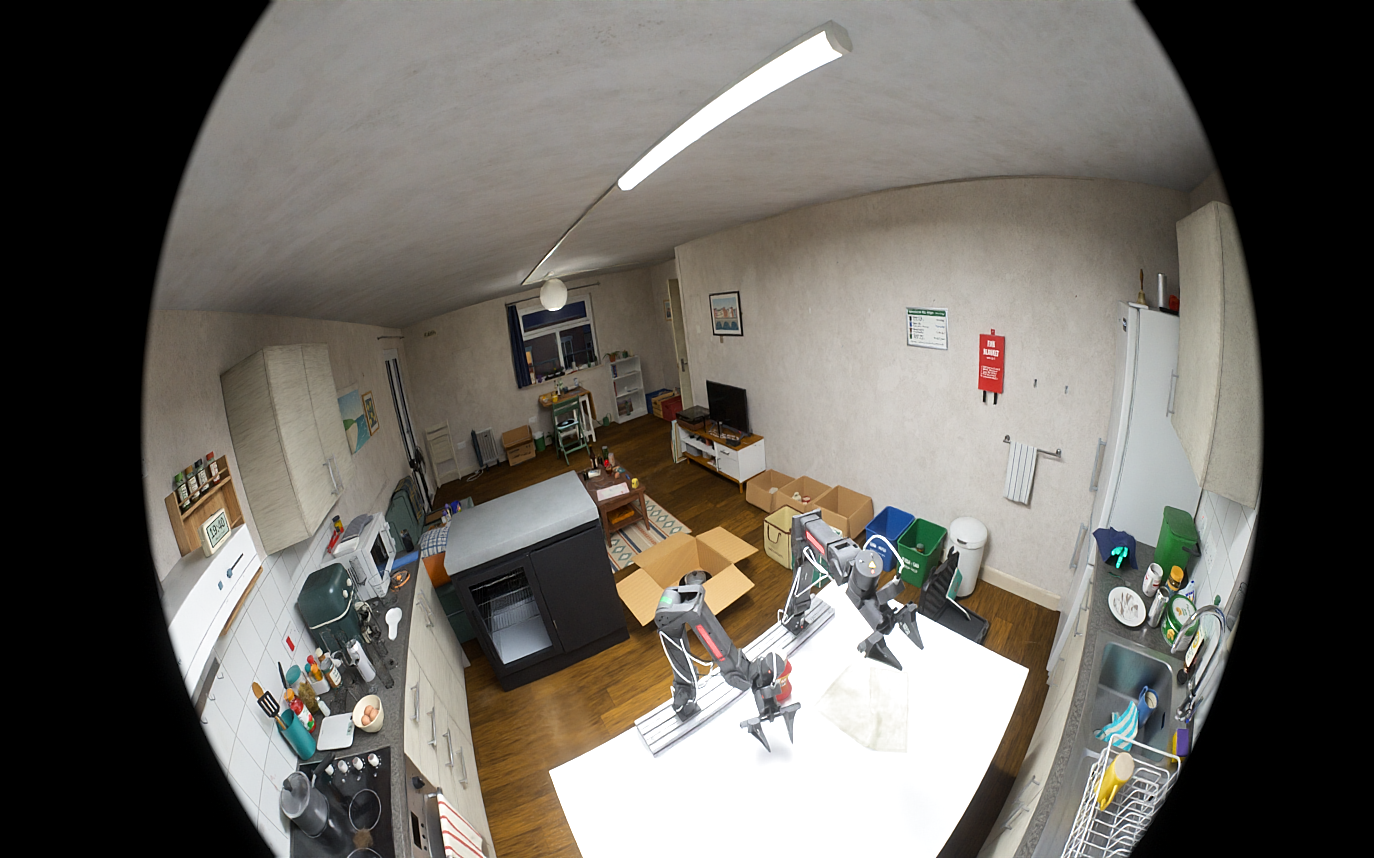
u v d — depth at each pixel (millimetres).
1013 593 1916
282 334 1155
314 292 1197
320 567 1232
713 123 974
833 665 1102
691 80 802
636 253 4485
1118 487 937
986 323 1849
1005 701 741
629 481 3626
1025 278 1549
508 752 1560
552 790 1385
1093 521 1217
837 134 1245
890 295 2405
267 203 387
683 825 703
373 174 659
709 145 1316
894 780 691
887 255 2333
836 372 3008
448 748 1127
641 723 980
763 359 3735
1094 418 1320
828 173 1834
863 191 2275
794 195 2379
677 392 7049
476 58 469
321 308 1517
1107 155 682
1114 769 241
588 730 1742
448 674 1599
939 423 2304
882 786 689
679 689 952
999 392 1837
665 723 970
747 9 521
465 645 2311
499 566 1836
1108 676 566
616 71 695
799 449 3603
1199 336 353
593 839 661
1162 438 694
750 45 656
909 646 1077
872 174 1827
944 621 1835
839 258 2685
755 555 3034
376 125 481
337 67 253
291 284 914
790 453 3726
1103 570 827
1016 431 1809
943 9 410
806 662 1140
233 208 271
